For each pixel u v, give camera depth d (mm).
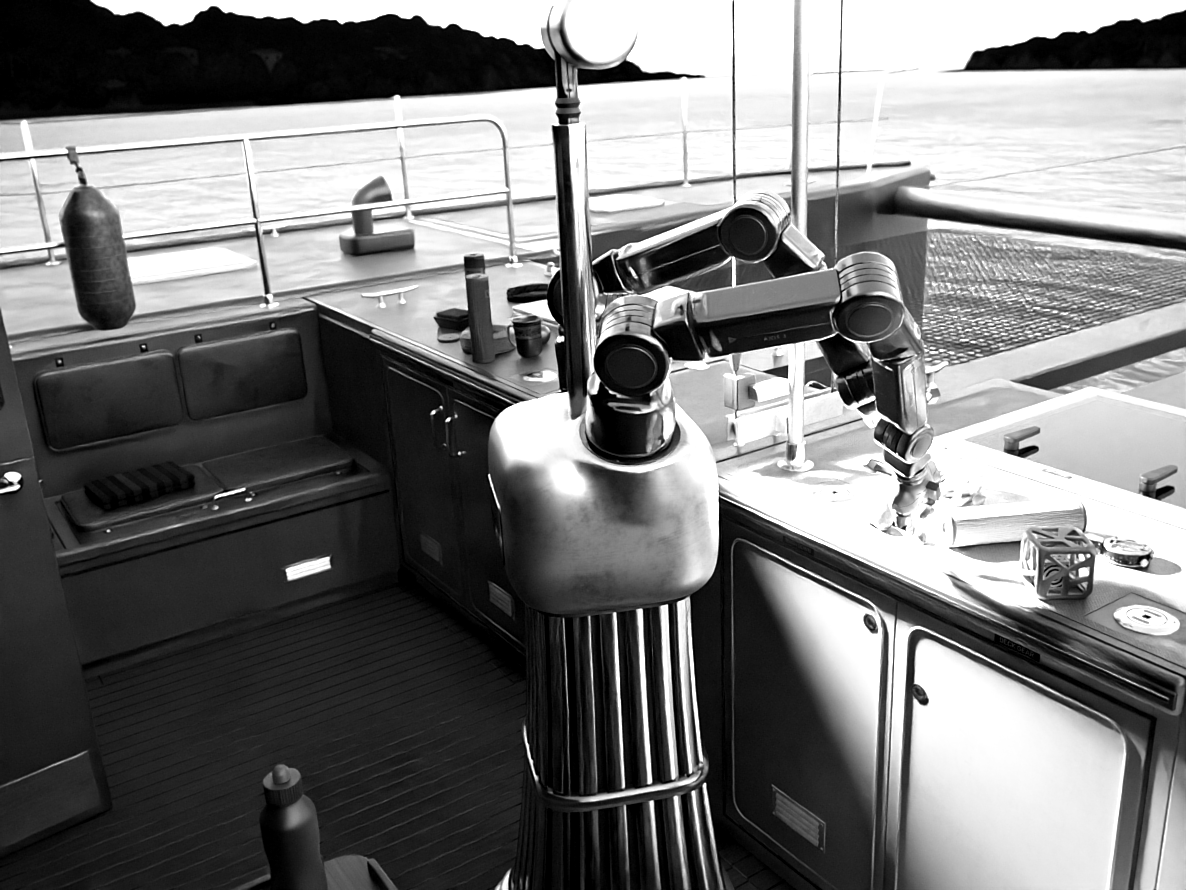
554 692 1881
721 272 5874
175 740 3212
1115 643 1675
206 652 3679
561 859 1965
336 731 3220
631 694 1890
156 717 3328
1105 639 1687
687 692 1930
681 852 1998
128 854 2758
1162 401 3491
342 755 3109
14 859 2759
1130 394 3569
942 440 2400
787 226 1796
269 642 3724
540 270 4607
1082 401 2622
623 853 1971
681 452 1731
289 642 3719
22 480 2587
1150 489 2095
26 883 2676
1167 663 1618
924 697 2005
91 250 3634
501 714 3266
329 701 3370
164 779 3040
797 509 2198
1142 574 1876
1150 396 3542
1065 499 2022
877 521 2069
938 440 2401
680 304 1605
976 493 2196
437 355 3424
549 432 1780
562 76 1674
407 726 3228
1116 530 2041
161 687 3486
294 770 1505
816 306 1545
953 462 2146
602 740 1929
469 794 2923
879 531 2080
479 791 2933
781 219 1769
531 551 1742
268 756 3119
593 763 1914
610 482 1708
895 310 1534
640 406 1659
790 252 1765
